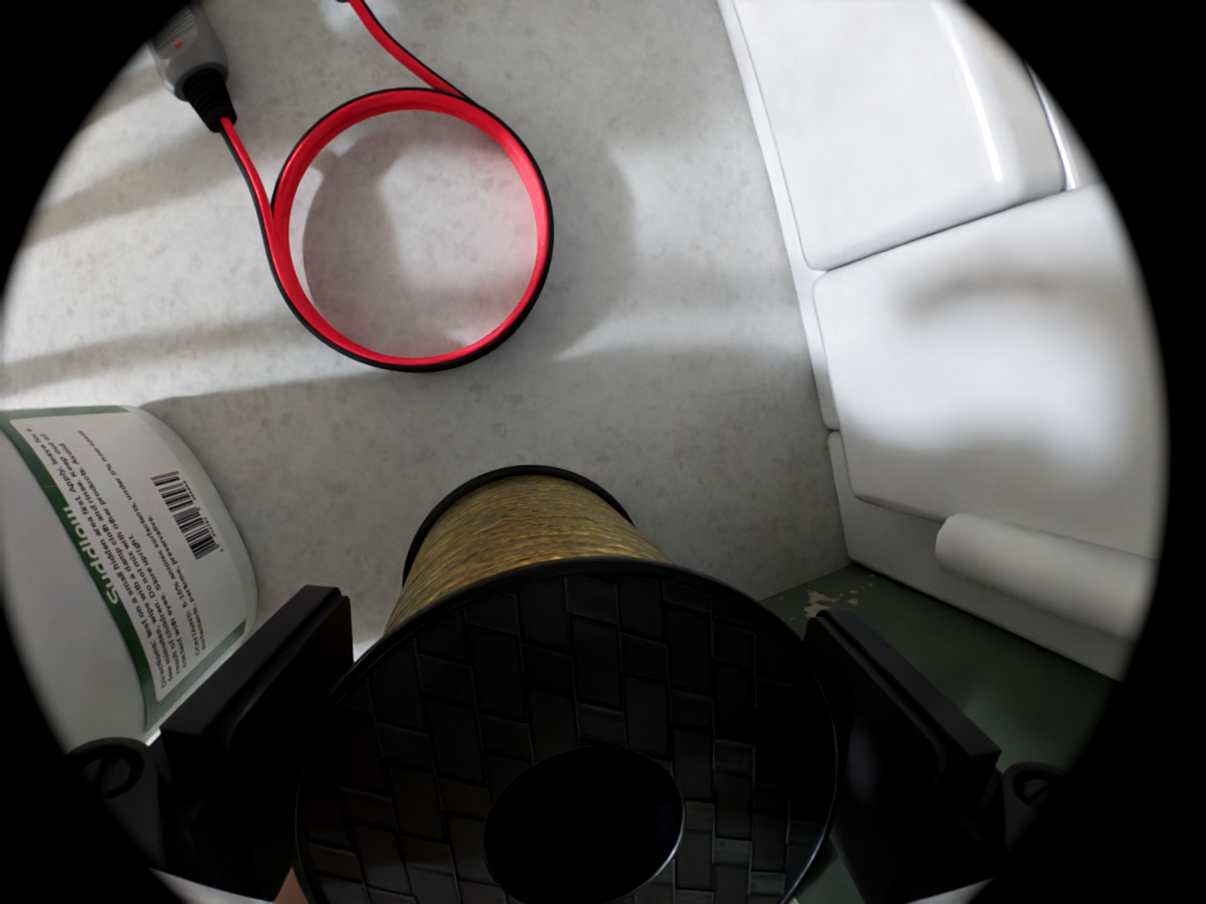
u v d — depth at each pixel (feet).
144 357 0.458
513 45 0.485
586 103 0.504
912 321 0.325
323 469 0.498
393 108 0.451
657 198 0.526
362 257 0.484
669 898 0.234
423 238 0.492
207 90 0.401
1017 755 0.285
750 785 0.233
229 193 0.456
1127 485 0.209
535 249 0.511
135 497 0.353
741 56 0.503
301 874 0.199
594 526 0.324
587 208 0.515
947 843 0.170
